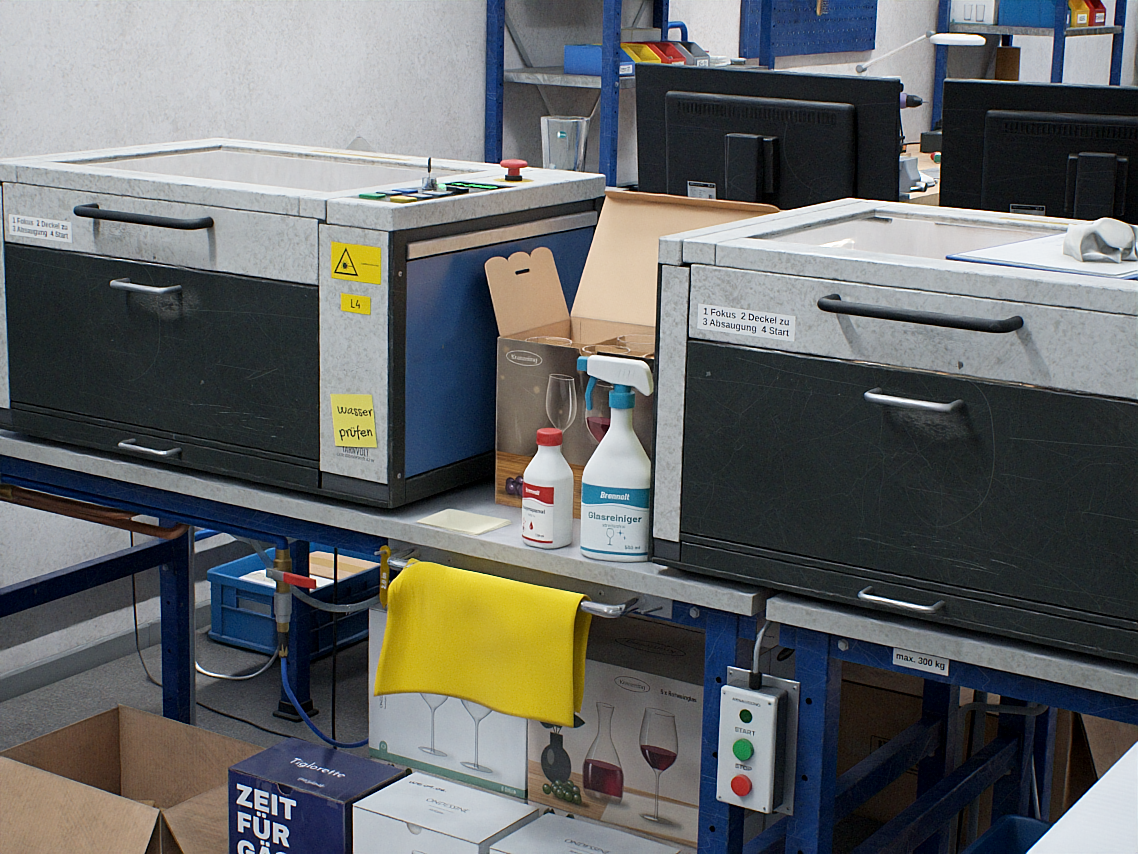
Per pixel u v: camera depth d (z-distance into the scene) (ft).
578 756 9.925
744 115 12.532
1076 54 30.987
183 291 9.764
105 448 10.233
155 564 13.392
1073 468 7.555
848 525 8.092
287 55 16.308
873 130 12.156
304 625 14.454
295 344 9.451
